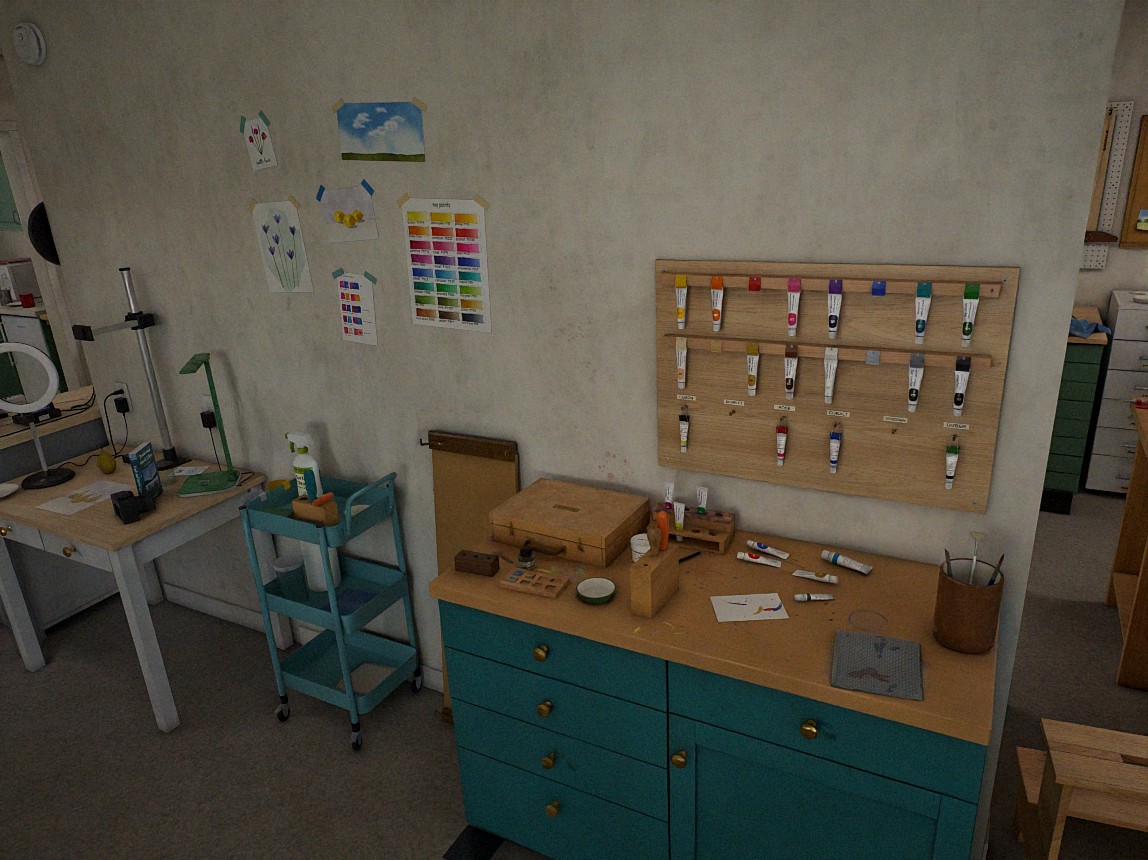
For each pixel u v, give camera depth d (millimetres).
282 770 2533
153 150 2652
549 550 1991
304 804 2395
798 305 1800
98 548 2530
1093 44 1416
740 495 2042
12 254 6567
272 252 2545
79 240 3005
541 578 1874
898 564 1867
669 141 1829
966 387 1690
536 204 2044
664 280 1901
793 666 1531
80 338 2721
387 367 2475
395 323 2400
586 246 2016
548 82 1920
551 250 2067
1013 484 1721
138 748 2663
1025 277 1583
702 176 1820
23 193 4612
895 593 1752
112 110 2682
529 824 2051
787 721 1568
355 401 2591
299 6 2188
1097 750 1798
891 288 1667
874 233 1688
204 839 2291
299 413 2739
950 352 1679
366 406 2575
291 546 3008
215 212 2609
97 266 3005
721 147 1779
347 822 2323
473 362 2309
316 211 2402
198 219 2659
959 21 1497
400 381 2468
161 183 2686
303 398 2704
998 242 1586
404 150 2179
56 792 2493
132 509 2576
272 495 2635
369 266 2375
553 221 2037
